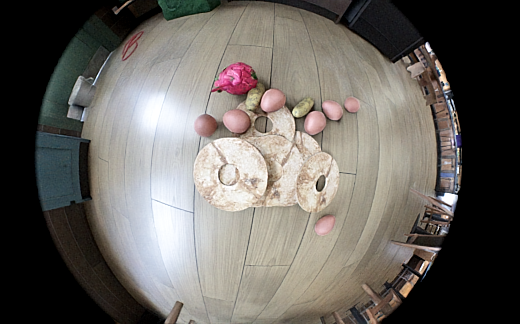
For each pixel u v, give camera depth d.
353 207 0.321
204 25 0.339
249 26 0.337
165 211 0.321
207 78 0.330
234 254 0.318
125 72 0.335
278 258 0.317
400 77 0.342
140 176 0.323
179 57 0.333
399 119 0.330
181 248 0.318
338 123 0.327
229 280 0.314
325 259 0.316
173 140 0.326
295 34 0.337
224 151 0.271
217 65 0.331
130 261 0.310
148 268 0.312
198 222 0.320
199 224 0.320
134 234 0.317
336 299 0.300
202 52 0.333
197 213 0.321
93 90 0.305
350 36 0.343
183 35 0.337
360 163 0.324
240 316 0.302
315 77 0.331
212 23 0.339
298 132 0.319
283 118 0.314
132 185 0.322
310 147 0.318
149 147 0.325
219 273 0.315
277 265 0.316
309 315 0.294
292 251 0.318
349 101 0.282
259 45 0.334
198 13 0.341
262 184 0.265
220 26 0.338
